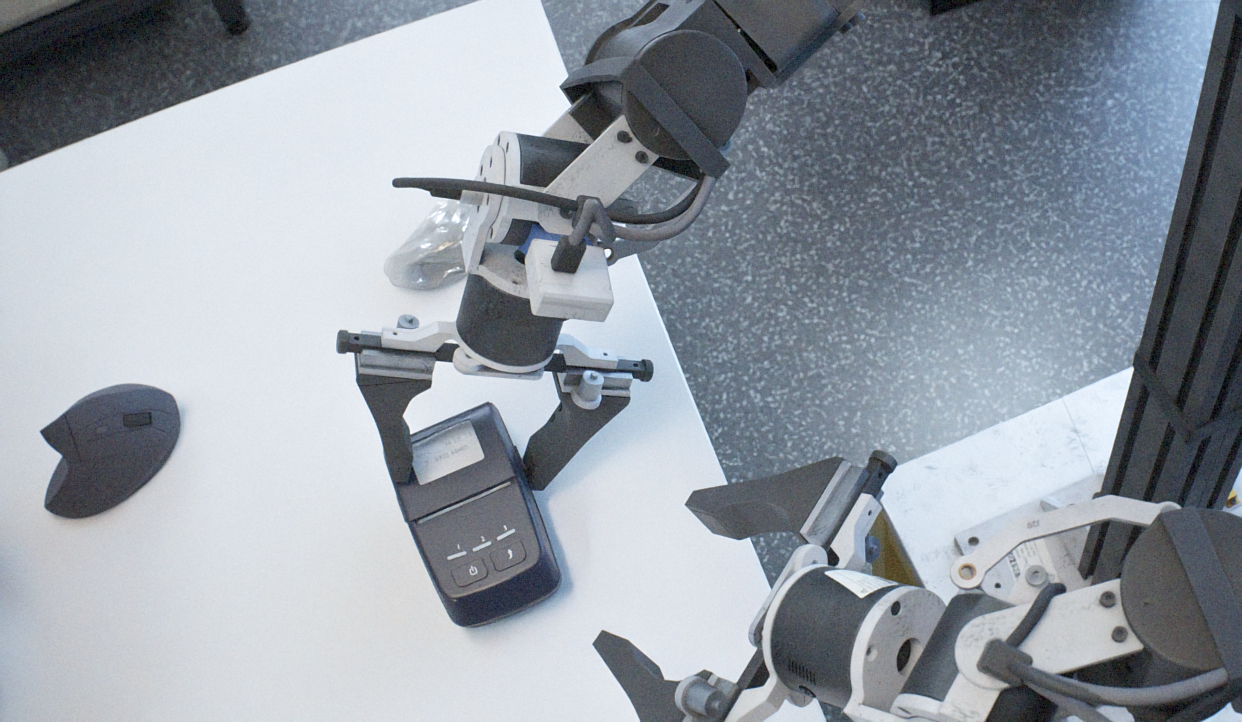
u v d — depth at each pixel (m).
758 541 1.529
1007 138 1.918
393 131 0.968
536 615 0.709
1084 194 1.838
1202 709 0.426
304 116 0.987
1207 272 0.621
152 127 0.996
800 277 1.779
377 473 0.775
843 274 1.777
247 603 0.720
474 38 1.029
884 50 2.057
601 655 0.564
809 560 0.529
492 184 0.587
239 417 0.807
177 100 2.121
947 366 1.670
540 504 0.756
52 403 0.822
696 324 1.741
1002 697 0.432
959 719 0.422
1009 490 1.032
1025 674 0.417
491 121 0.966
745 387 1.671
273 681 0.687
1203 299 0.634
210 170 0.958
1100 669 0.486
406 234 0.900
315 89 1.007
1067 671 0.428
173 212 0.932
